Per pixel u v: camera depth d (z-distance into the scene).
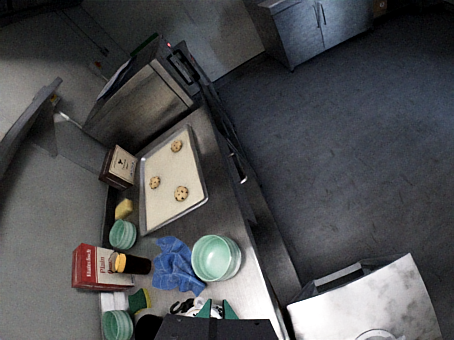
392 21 1.665
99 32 1.488
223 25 1.975
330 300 0.367
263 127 1.836
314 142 1.480
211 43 2.119
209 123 0.779
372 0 1.404
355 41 1.814
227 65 2.410
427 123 1.016
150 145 0.942
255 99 2.112
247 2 1.670
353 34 1.674
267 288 0.375
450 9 1.151
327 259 1.017
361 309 0.318
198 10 1.766
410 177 0.957
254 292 0.380
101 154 0.961
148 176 0.803
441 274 0.587
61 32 0.940
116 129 0.876
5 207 0.376
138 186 0.814
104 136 0.880
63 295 0.422
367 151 1.210
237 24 2.002
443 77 1.040
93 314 0.472
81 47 1.132
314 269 1.024
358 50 1.721
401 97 1.226
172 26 1.830
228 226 0.503
